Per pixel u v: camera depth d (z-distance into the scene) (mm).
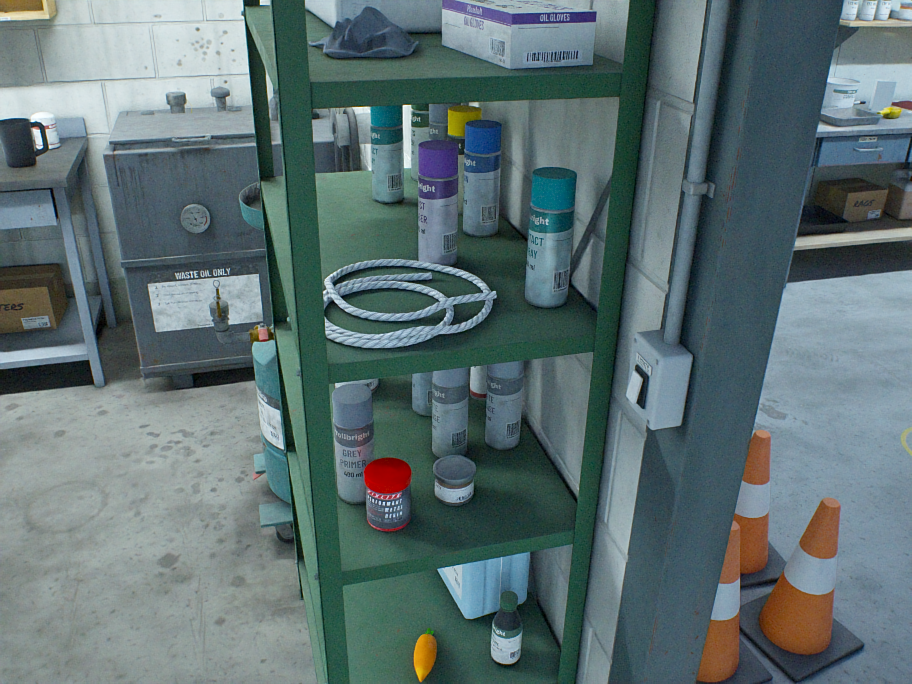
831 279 4559
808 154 892
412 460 1509
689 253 958
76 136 3510
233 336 2286
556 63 1033
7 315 3454
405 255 1430
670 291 1036
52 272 3571
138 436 3102
